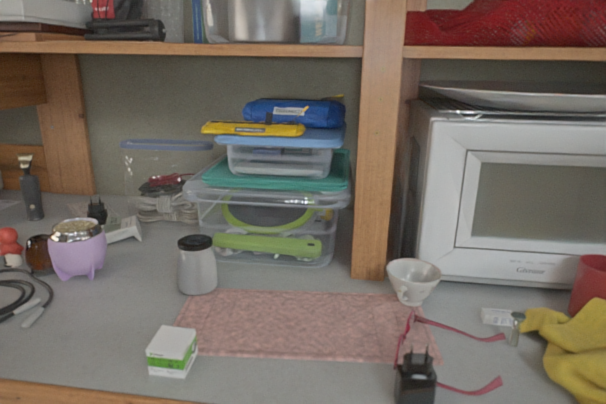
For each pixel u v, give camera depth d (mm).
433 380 521
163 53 785
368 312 731
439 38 769
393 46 710
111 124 1262
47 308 735
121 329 682
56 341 651
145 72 1202
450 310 748
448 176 752
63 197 1301
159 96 1217
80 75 1225
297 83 1155
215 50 771
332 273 870
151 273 858
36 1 844
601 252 755
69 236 783
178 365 571
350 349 637
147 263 899
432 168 751
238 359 619
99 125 1268
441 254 796
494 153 730
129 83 1218
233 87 1181
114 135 1271
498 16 733
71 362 607
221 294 779
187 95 1205
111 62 1207
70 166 1297
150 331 678
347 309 738
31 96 1182
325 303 755
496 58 713
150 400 543
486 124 720
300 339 658
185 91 1203
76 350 632
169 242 1002
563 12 764
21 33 830
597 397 532
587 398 541
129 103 1235
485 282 809
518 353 640
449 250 791
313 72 1141
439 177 754
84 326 688
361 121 753
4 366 597
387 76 725
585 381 555
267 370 598
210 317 710
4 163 1325
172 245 986
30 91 1178
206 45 770
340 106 955
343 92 1145
